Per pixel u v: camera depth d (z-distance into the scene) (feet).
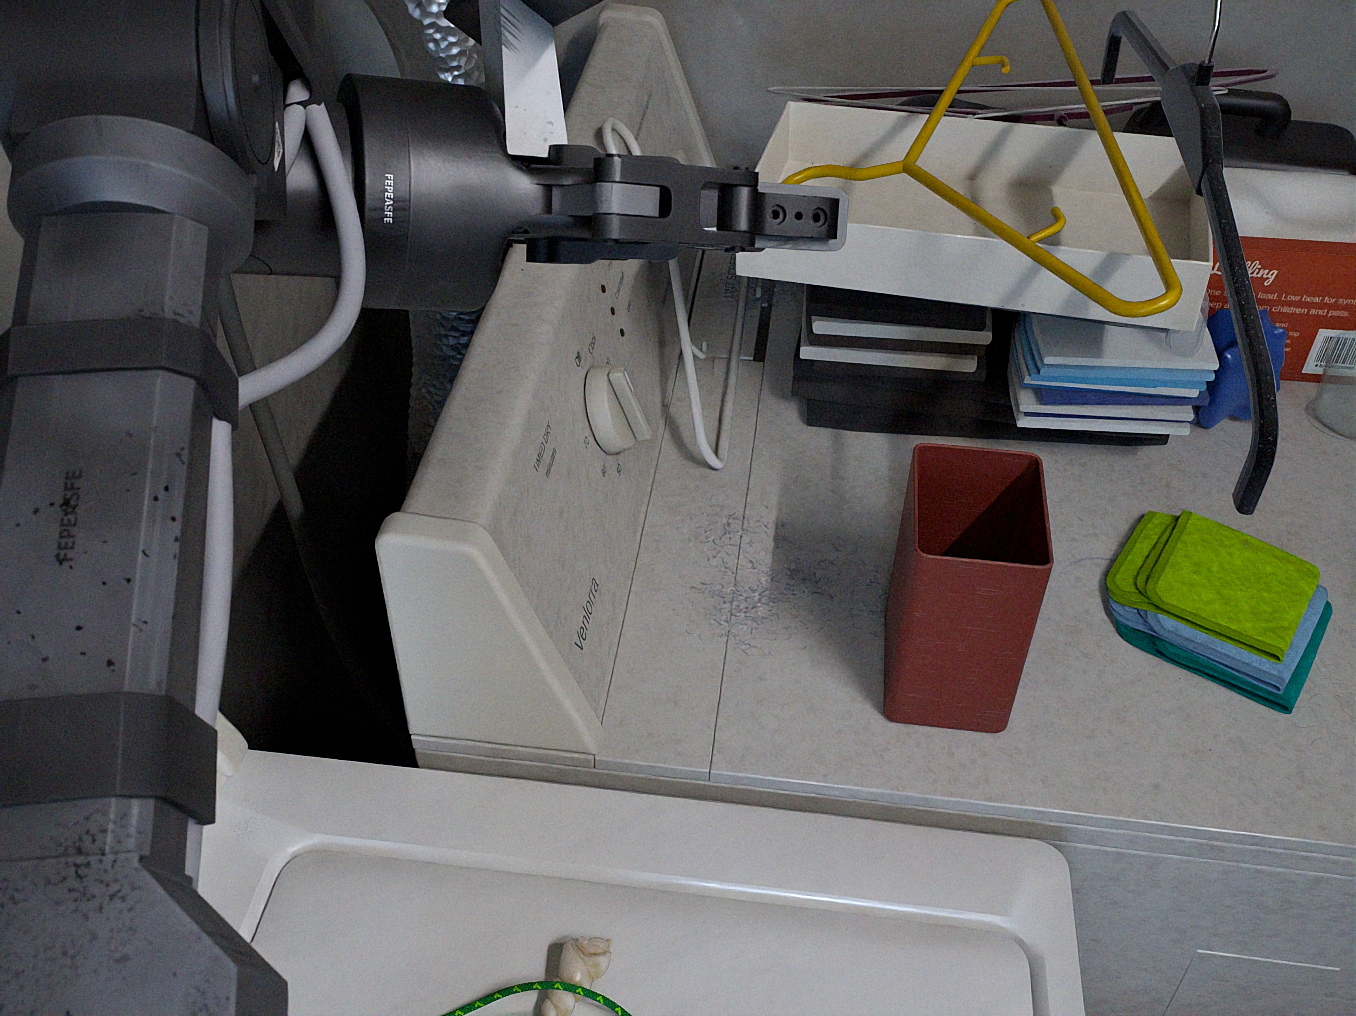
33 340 0.989
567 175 1.413
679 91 4.250
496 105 1.441
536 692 2.617
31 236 1.050
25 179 1.038
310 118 1.337
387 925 2.462
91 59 1.073
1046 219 3.164
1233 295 2.314
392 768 2.731
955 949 2.451
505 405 2.722
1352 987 2.936
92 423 0.972
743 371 3.716
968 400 3.454
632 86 3.827
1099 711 2.850
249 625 4.338
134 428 0.972
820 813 2.768
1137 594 3.031
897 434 3.525
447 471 2.560
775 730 2.795
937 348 3.367
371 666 5.688
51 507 0.943
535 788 2.696
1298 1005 3.002
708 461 3.351
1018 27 4.238
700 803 2.683
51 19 1.073
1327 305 3.560
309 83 1.343
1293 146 3.874
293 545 4.653
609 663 2.921
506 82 1.467
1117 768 2.742
